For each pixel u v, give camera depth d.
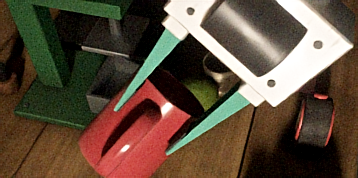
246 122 0.622
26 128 0.628
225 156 0.587
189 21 0.302
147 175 0.429
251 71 0.291
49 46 0.596
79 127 0.617
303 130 0.547
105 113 0.417
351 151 0.587
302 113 0.554
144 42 0.709
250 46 0.275
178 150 0.595
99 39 0.545
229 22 0.271
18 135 0.621
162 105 0.389
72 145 0.607
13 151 0.604
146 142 0.401
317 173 0.567
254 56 0.277
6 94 0.668
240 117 0.628
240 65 0.306
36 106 0.638
